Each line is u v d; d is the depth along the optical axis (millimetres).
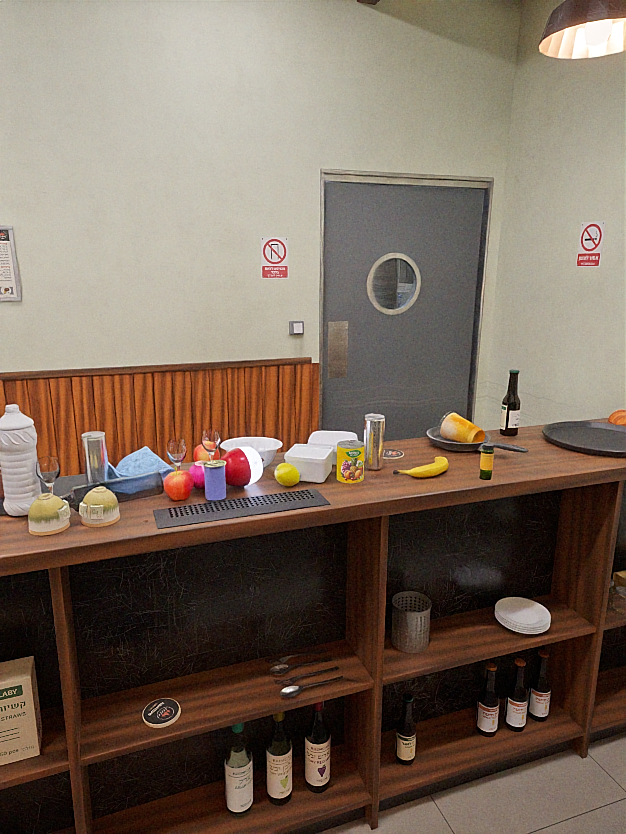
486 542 1967
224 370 3117
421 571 1904
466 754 1927
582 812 1865
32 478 1392
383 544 1560
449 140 3246
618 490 1806
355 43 2956
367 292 3326
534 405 3335
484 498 1612
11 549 1246
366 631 1697
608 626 1956
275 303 3134
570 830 1807
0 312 2711
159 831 1672
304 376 3279
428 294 3465
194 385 3081
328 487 1585
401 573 1878
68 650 1337
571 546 2006
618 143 2695
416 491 1561
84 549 1270
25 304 2737
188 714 1556
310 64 2907
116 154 2715
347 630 1840
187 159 2820
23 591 1486
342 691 1645
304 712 1880
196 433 3148
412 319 3469
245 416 3229
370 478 1652
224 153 2870
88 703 1597
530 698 2065
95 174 2706
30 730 1414
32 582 1488
